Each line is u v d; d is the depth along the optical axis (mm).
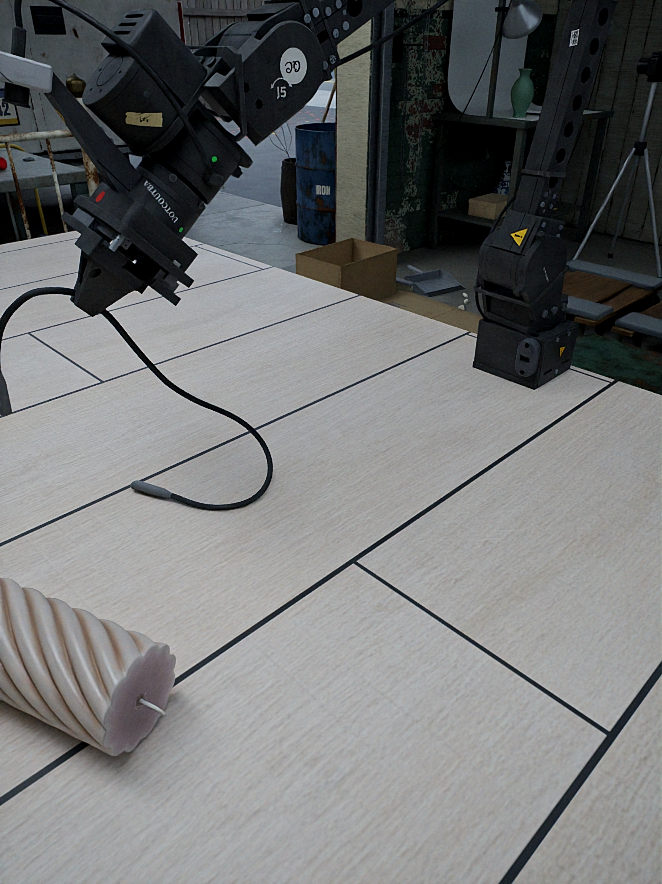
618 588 533
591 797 387
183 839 366
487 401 806
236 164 511
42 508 622
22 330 997
